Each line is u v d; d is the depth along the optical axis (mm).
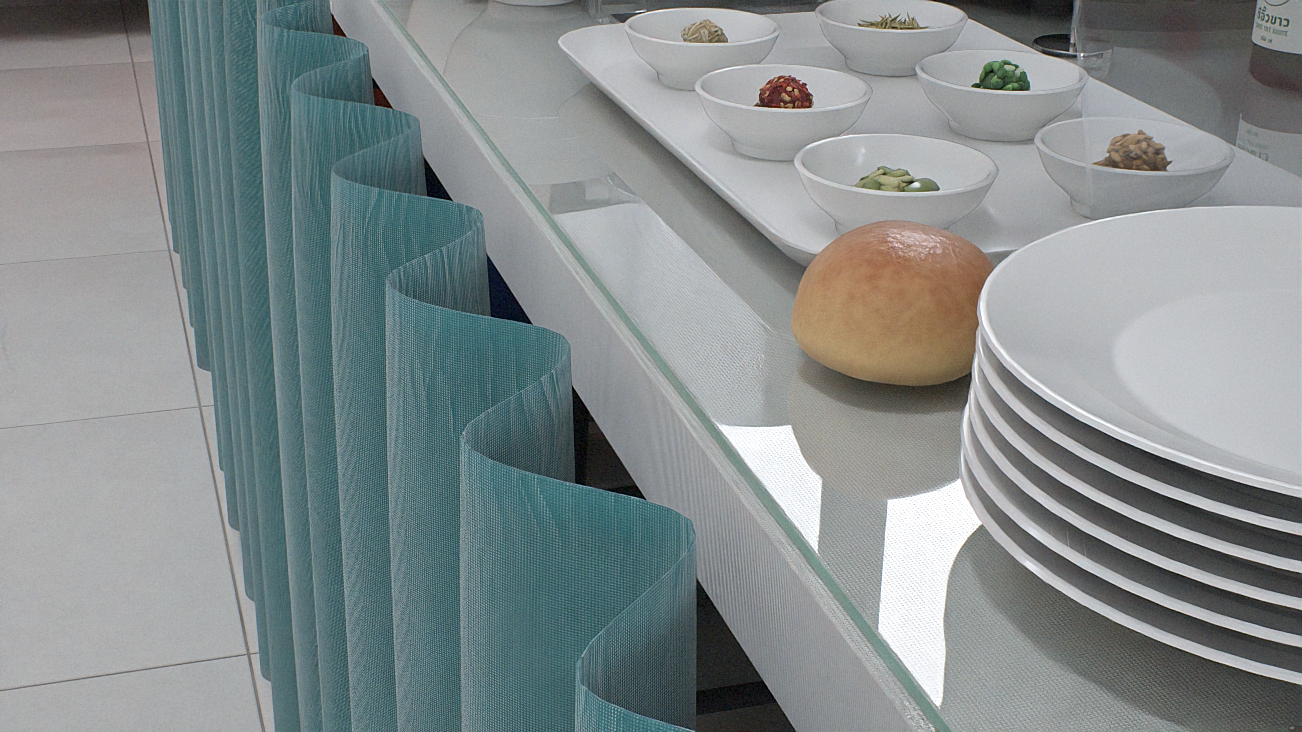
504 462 592
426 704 730
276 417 1457
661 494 592
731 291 659
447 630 709
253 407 1467
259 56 1213
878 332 552
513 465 596
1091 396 424
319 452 992
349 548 864
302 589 1191
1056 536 425
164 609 1886
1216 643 403
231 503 1977
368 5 1087
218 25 1474
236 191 1396
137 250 2854
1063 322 472
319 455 993
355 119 904
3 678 1766
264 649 1711
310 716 1232
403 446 690
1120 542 404
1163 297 502
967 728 414
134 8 4367
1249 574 401
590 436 2124
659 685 496
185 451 2218
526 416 596
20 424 2280
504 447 590
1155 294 502
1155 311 496
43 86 3719
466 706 592
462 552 574
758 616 511
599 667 462
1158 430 410
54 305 2641
